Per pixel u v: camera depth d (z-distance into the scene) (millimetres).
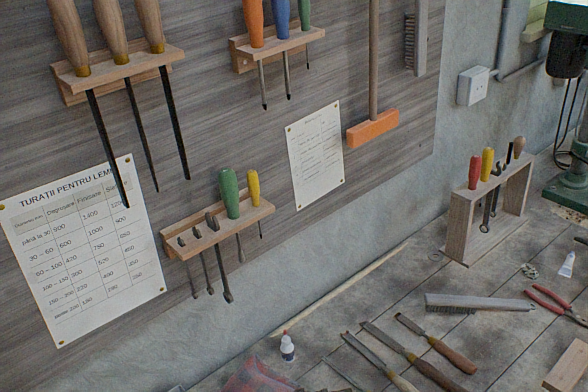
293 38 870
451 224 1421
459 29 1321
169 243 912
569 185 1701
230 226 938
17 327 820
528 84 1692
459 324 1285
